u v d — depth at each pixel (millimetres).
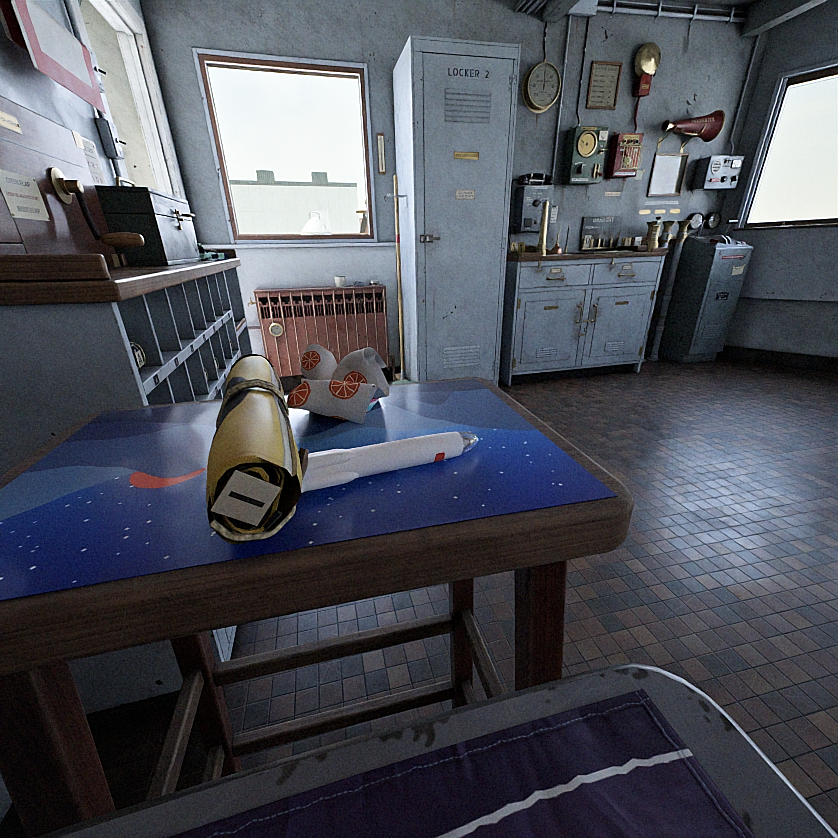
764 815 201
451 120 2234
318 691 995
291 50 2354
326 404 416
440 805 203
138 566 244
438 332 2676
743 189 3267
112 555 253
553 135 2857
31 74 1158
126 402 679
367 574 261
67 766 306
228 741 712
